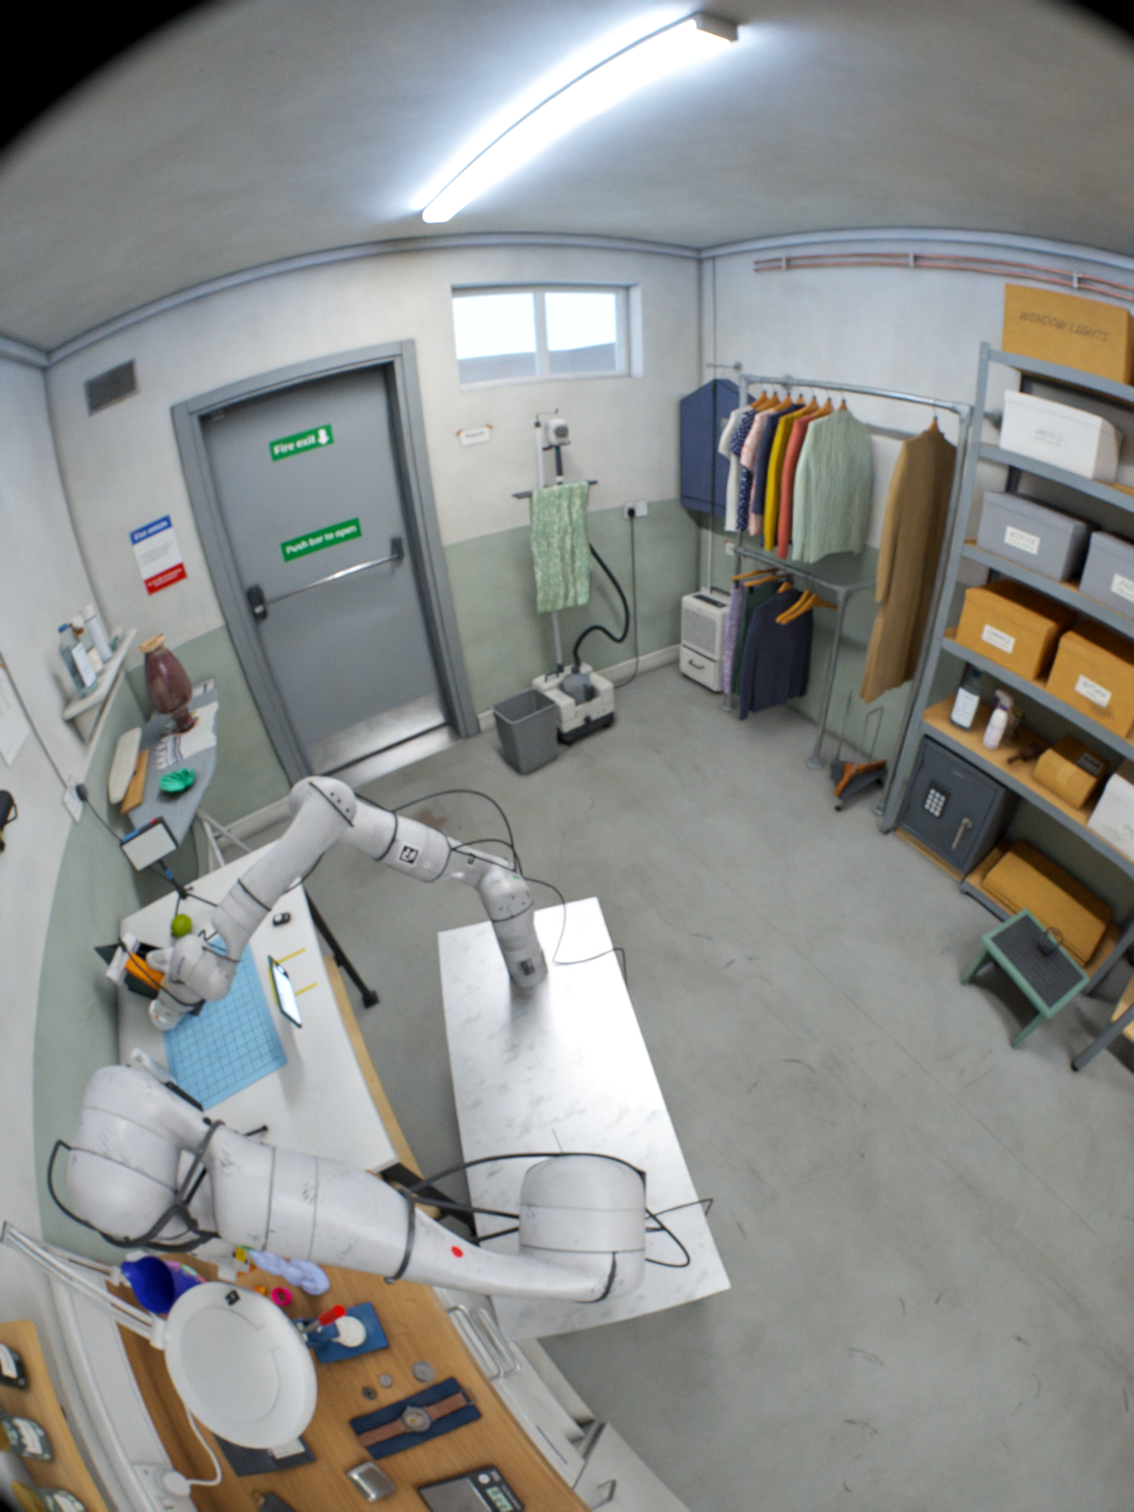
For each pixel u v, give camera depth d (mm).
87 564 1455
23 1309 223
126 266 601
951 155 591
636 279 2069
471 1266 277
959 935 2085
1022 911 1821
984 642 1734
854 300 1694
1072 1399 733
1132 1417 573
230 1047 974
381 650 2778
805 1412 935
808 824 2582
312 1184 250
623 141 810
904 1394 923
